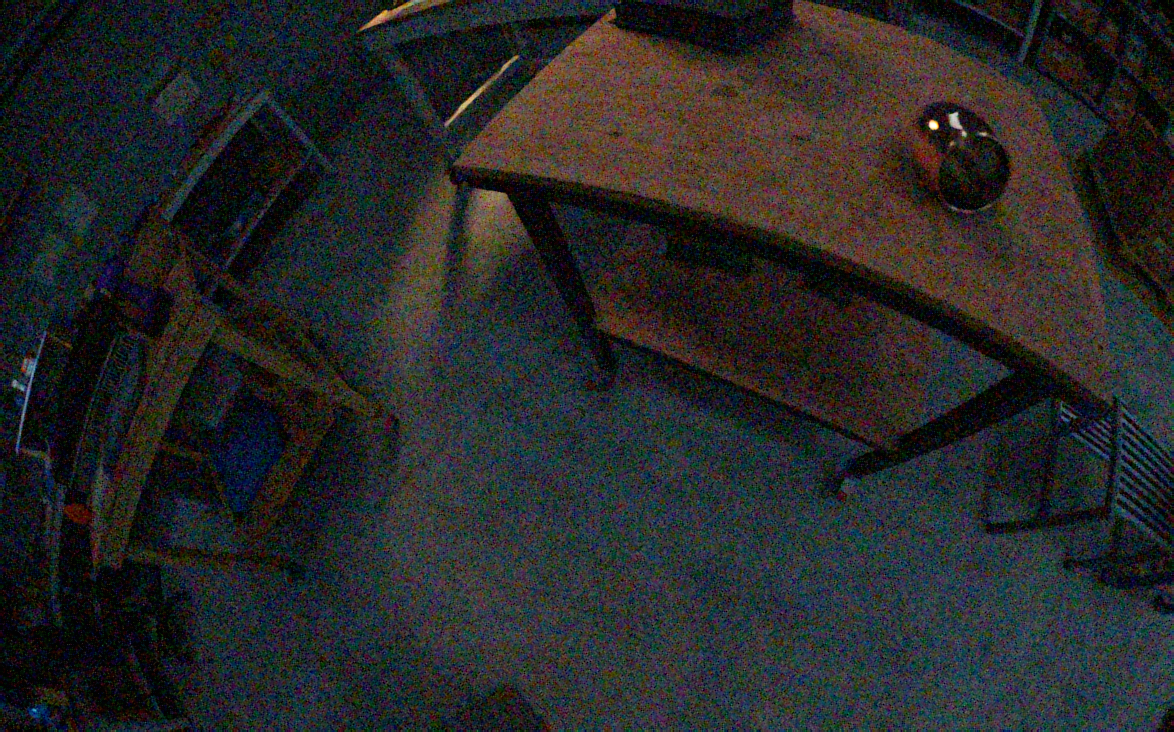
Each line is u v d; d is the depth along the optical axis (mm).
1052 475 521
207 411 1661
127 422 510
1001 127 279
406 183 1788
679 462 1028
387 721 919
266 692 1023
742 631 834
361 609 1079
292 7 1584
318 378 956
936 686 605
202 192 1767
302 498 1285
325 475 1292
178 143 1453
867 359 654
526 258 1394
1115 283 693
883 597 760
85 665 528
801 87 363
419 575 1080
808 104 350
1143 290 584
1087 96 857
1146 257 498
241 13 1309
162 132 1313
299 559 1198
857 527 847
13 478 725
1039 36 924
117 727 522
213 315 623
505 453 1155
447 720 862
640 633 894
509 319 1317
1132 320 616
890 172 296
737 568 896
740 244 344
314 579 1155
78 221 1006
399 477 1212
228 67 1478
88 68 584
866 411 624
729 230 330
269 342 1041
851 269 284
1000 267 236
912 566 762
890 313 669
